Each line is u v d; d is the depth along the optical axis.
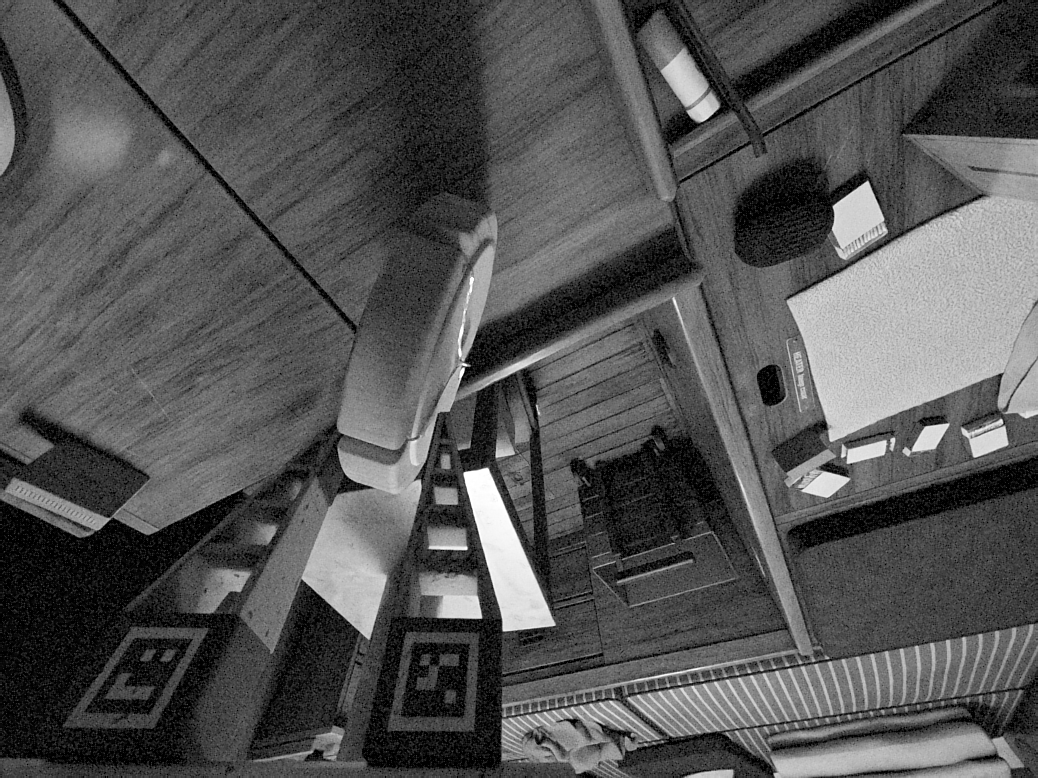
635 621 1.301
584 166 0.203
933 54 0.335
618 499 1.279
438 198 0.129
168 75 0.182
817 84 0.348
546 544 0.781
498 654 0.080
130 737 0.066
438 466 0.133
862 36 0.309
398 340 0.106
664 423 1.311
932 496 0.655
